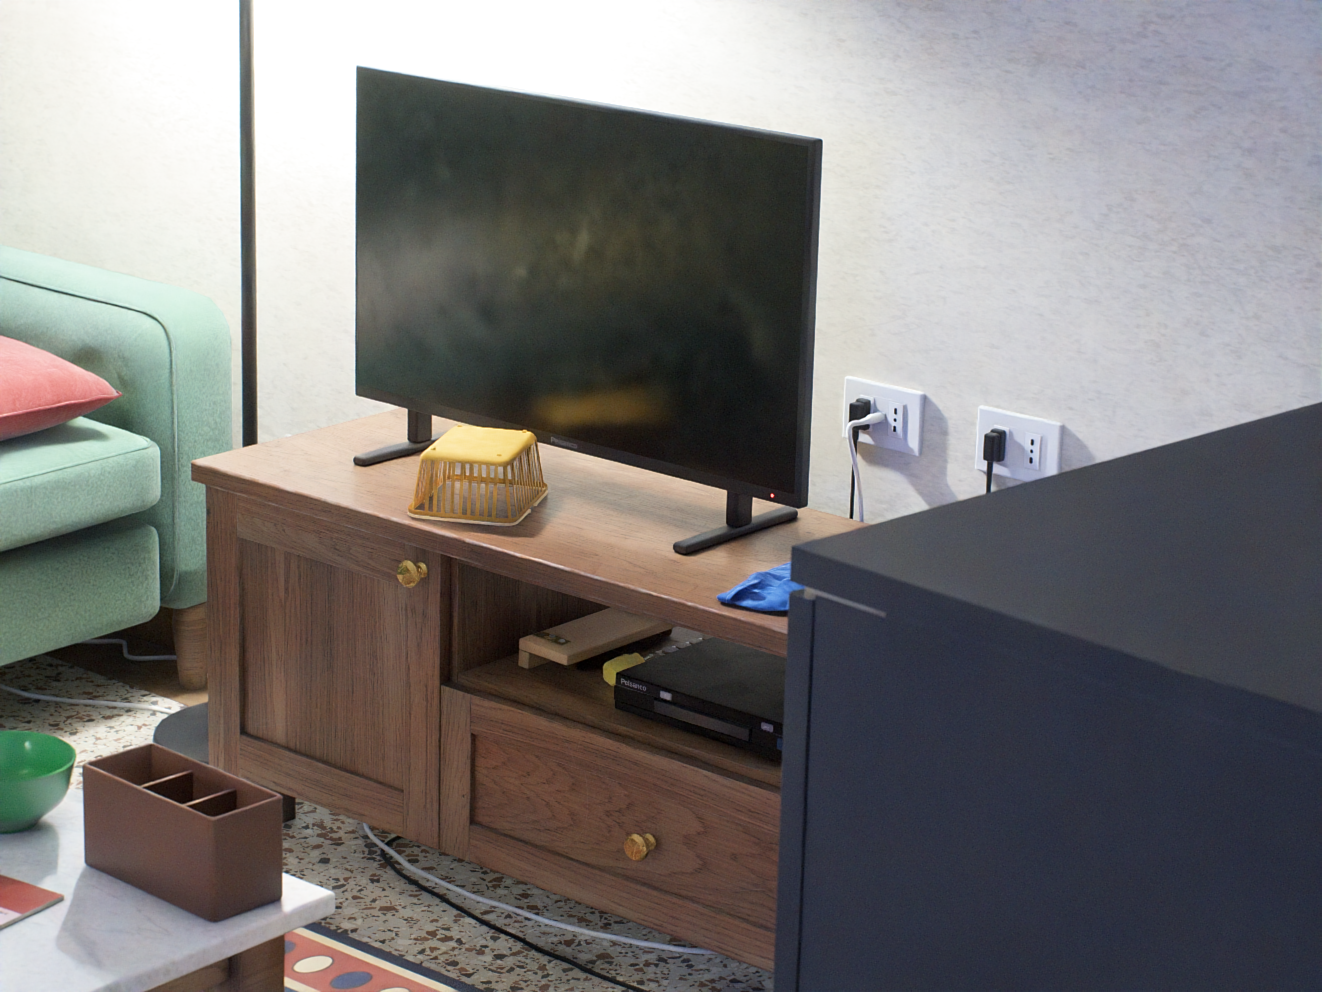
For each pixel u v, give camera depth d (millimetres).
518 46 4243
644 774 3740
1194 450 2421
